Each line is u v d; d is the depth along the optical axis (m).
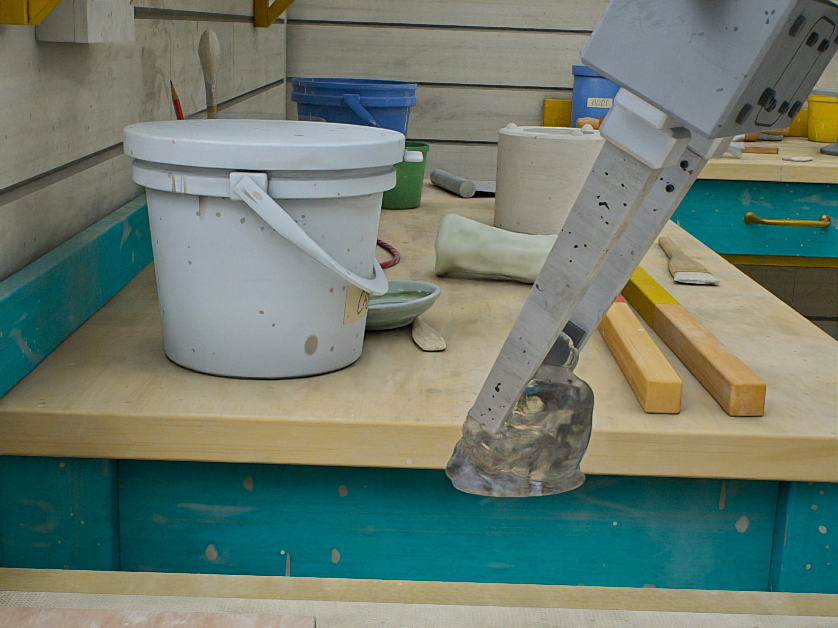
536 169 1.348
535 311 0.379
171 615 0.550
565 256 0.369
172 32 1.320
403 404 0.746
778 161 2.049
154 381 0.774
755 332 0.965
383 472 0.763
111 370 0.795
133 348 0.850
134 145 0.762
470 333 0.928
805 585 0.761
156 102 1.248
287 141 0.751
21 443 0.716
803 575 0.759
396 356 0.855
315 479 0.764
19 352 0.756
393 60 2.575
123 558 0.776
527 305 0.380
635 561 0.778
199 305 0.775
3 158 0.777
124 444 0.716
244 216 0.747
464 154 2.621
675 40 0.323
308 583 0.618
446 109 2.599
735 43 0.315
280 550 0.775
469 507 0.769
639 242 0.405
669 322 0.904
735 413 0.745
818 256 2.077
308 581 0.621
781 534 0.760
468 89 2.590
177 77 1.358
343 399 0.751
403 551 0.776
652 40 0.326
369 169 0.771
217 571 0.778
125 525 0.770
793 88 0.370
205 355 0.785
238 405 0.732
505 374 0.389
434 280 1.119
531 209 1.359
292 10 2.550
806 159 2.052
